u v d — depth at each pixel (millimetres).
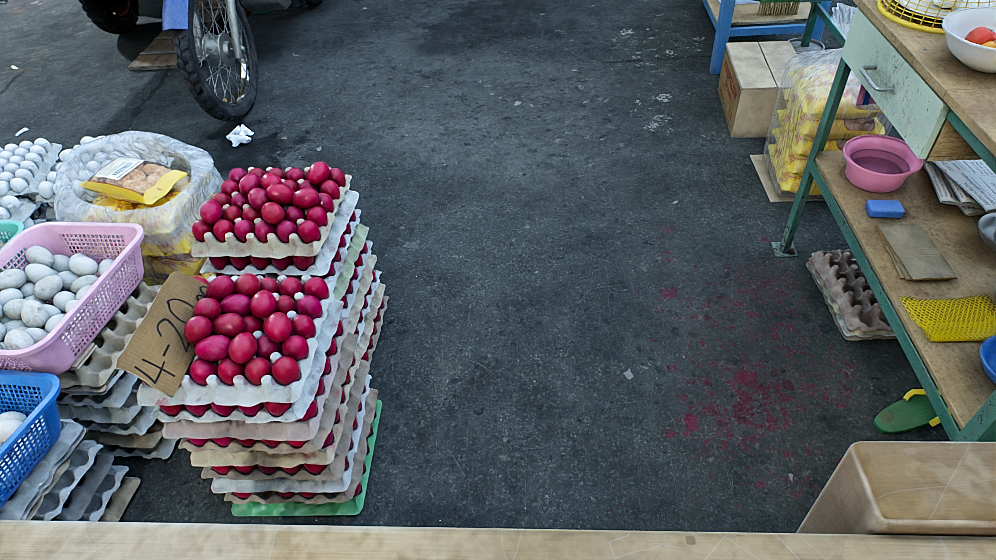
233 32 2459
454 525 1325
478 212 2078
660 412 1482
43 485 1193
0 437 1138
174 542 157
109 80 3032
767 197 2018
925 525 144
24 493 1163
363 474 1397
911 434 1393
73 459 1303
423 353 1666
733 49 2342
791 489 1324
